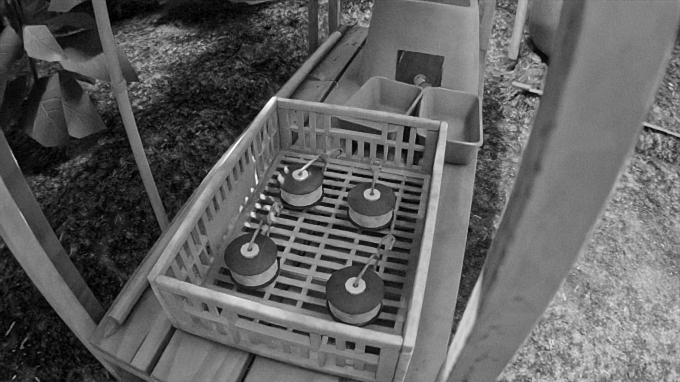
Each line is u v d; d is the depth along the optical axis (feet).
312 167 2.221
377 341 1.321
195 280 1.793
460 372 0.751
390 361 1.394
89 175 3.052
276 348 1.626
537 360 2.302
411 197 2.308
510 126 4.101
